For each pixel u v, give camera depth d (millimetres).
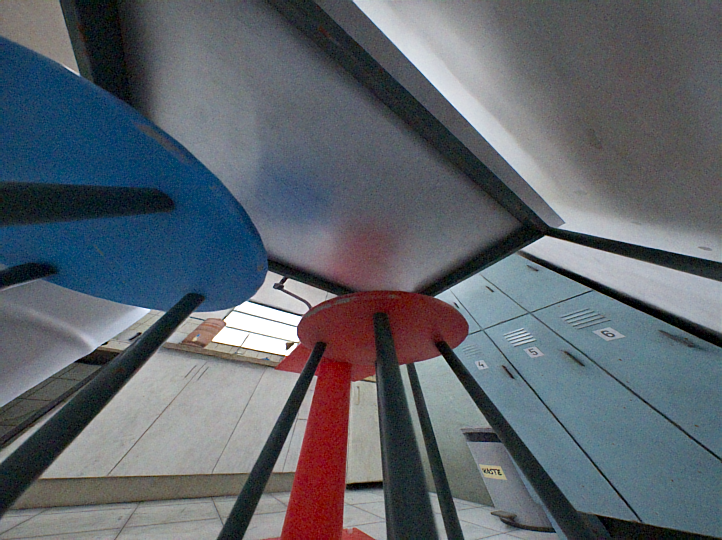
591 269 745
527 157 326
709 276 203
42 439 103
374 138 301
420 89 258
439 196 368
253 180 355
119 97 261
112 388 131
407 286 581
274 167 337
